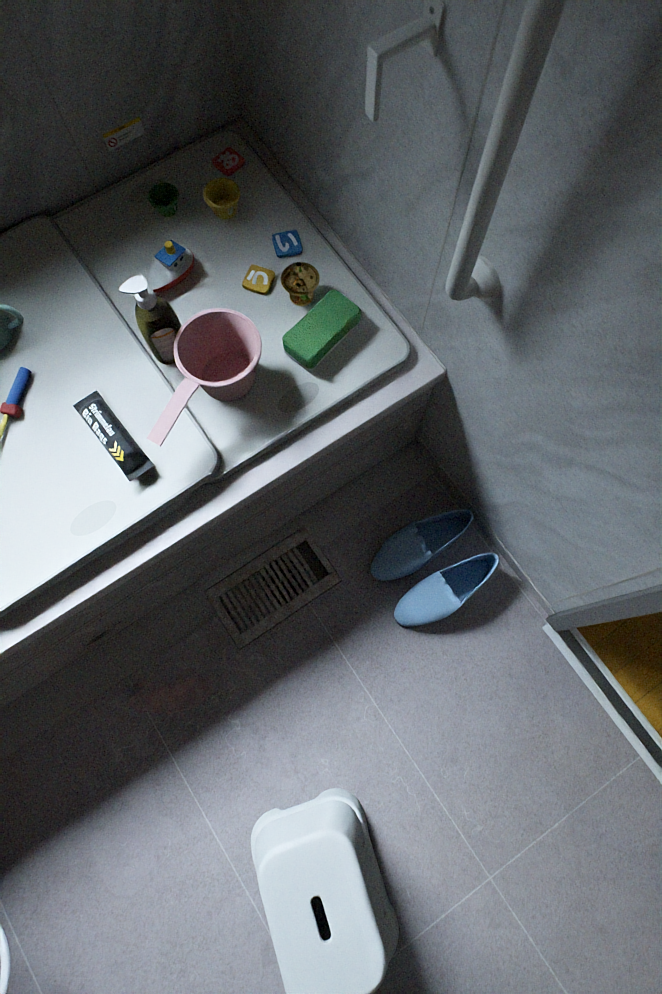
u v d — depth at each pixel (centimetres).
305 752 137.9
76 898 129.9
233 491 113.2
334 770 136.8
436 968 125.8
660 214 59.5
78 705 141.8
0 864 131.8
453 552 150.9
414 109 83.2
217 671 143.1
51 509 108.3
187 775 136.7
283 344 115.7
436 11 69.1
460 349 110.4
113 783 136.3
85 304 120.1
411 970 125.8
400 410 128.9
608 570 109.1
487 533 150.7
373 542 151.7
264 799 135.2
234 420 115.2
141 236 126.9
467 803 134.7
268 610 150.9
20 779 136.7
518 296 86.6
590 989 124.6
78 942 127.6
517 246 80.7
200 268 124.7
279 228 127.4
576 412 90.3
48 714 141.2
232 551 144.0
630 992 124.4
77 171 125.1
